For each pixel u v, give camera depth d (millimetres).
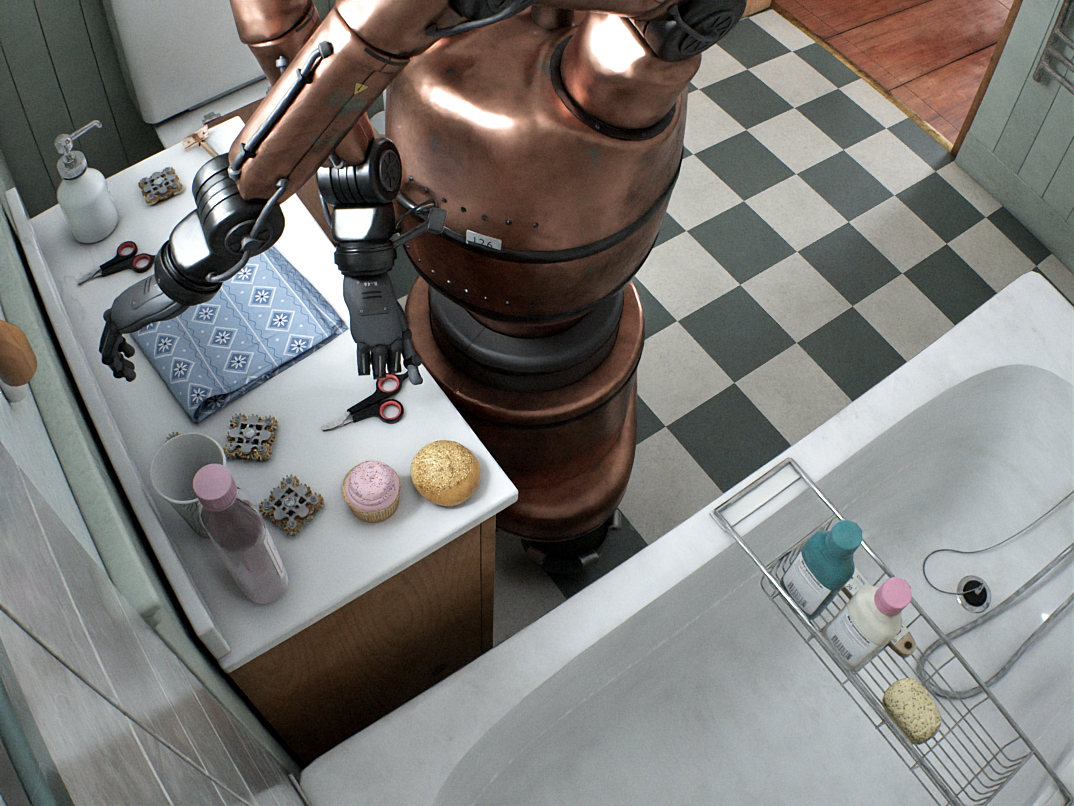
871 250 2350
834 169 2504
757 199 2421
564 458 1590
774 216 2391
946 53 2872
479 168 1057
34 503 448
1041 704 1508
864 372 2143
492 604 1332
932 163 2553
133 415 1074
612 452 1700
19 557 351
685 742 1532
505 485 1050
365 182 933
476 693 1162
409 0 634
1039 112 2209
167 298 815
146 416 1074
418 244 1233
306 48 675
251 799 637
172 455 947
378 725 1133
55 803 209
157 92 1822
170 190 1253
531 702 1206
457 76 1039
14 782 206
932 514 1768
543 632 1210
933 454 1663
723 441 2028
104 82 1912
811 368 2141
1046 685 1547
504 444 1529
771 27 2851
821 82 2712
